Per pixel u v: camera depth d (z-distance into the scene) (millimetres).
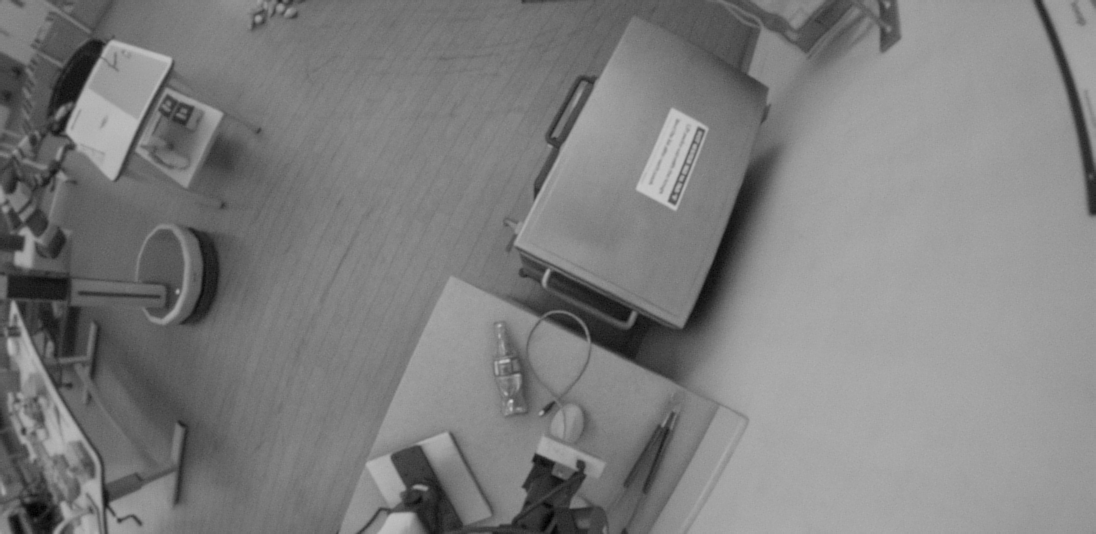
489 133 1675
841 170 633
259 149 1675
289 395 1612
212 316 1629
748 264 922
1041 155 167
